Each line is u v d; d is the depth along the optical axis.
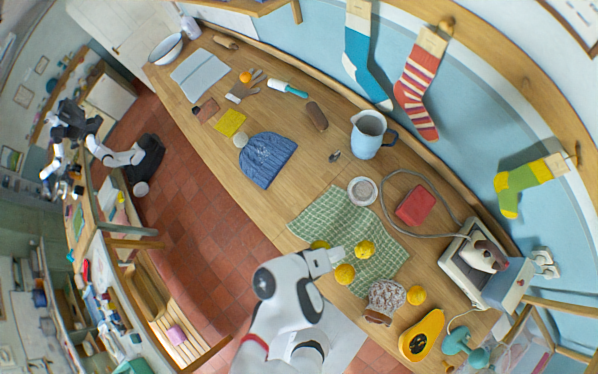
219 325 1.543
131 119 2.394
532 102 0.217
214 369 1.433
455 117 0.472
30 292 0.770
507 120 0.320
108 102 2.041
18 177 1.115
